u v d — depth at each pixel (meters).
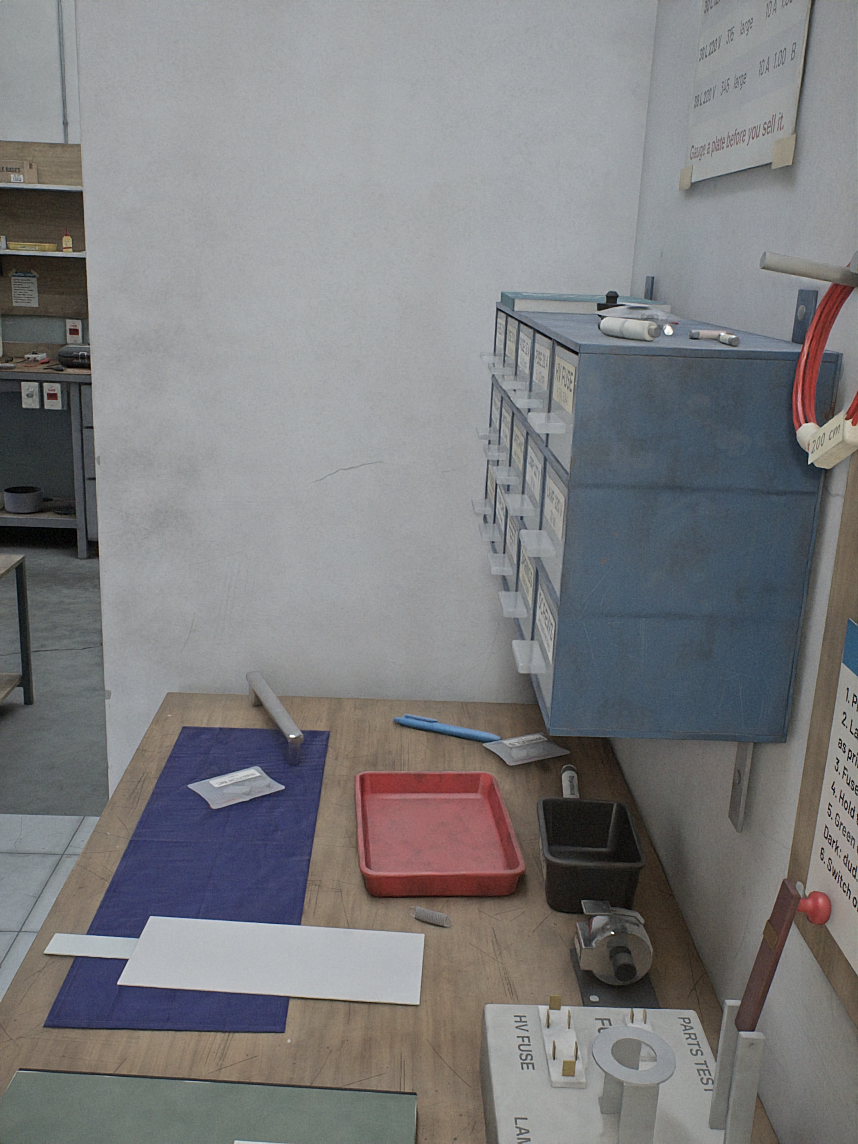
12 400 5.612
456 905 0.976
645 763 1.153
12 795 2.985
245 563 1.403
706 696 0.725
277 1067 0.775
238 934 0.917
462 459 1.368
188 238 1.292
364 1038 0.807
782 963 0.745
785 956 0.740
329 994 0.848
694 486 0.685
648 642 0.714
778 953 0.606
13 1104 0.710
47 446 5.680
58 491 5.747
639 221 1.276
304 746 1.273
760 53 0.843
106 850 1.042
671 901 0.996
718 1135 0.659
